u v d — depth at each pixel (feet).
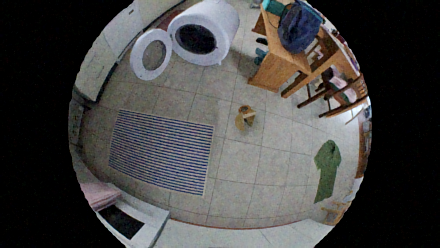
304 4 0.556
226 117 2.834
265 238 1.505
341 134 3.381
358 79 0.807
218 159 2.588
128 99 2.616
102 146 2.203
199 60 2.770
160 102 2.715
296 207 2.490
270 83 2.877
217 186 2.445
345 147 3.293
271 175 2.642
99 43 1.114
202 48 2.745
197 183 2.389
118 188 1.892
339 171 2.968
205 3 1.603
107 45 1.618
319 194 2.637
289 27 1.341
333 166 2.933
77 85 0.905
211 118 2.782
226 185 2.473
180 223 1.752
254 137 2.808
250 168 2.625
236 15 2.089
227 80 3.082
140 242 0.683
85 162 1.874
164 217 1.705
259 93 3.118
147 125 2.527
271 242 1.321
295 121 3.083
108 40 1.507
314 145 3.007
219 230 1.796
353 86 1.175
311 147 2.974
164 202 2.193
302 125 3.092
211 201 2.346
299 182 2.679
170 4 3.285
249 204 2.417
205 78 3.015
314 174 2.790
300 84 2.375
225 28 1.772
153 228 1.207
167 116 2.661
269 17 2.132
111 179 2.054
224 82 3.055
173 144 2.516
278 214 2.405
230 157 2.630
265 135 2.857
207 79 3.015
